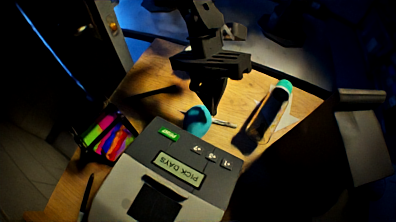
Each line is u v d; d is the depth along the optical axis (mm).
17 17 686
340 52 1788
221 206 211
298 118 404
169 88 433
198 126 343
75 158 363
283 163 312
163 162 243
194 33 242
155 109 420
